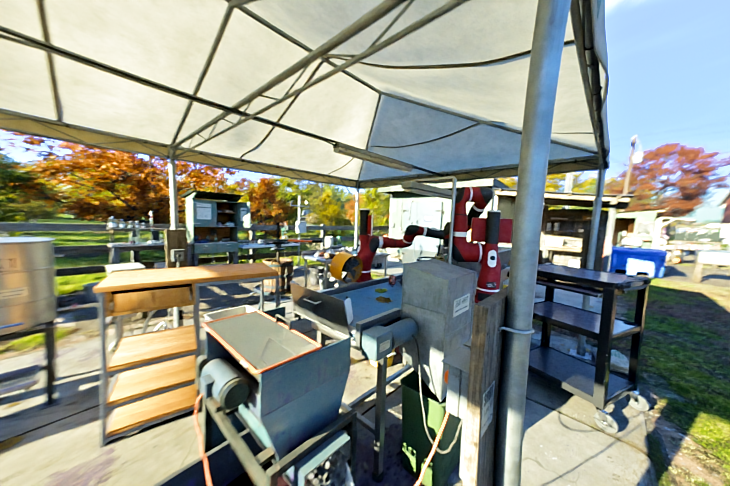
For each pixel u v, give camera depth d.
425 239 8.581
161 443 1.684
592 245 2.858
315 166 4.250
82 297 4.431
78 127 2.527
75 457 1.620
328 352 1.109
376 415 1.447
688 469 1.706
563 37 0.602
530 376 2.522
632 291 6.143
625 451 1.777
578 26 0.842
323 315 1.376
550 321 2.175
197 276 1.899
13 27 1.699
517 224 0.658
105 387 1.643
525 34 1.188
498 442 0.718
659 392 2.428
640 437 1.903
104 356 1.623
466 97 1.987
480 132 3.007
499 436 0.714
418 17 1.262
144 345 1.916
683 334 3.748
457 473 1.532
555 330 3.645
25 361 2.605
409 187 1.875
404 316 1.453
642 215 13.673
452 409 0.691
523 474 1.555
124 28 1.812
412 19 1.291
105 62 1.976
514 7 1.063
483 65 1.456
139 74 2.127
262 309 2.587
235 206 5.968
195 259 5.412
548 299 2.710
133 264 3.689
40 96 2.131
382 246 2.441
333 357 1.133
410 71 1.830
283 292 3.193
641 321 2.146
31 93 2.095
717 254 7.416
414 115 3.062
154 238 9.725
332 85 2.624
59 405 2.028
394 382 2.344
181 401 1.941
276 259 3.549
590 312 2.395
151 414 1.824
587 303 2.913
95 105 2.283
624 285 1.840
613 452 1.759
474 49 1.349
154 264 5.135
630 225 15.567
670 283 7.237
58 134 2.489
